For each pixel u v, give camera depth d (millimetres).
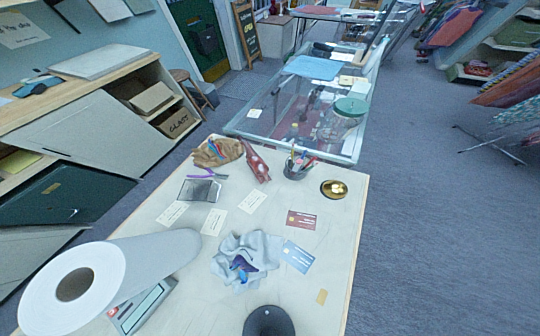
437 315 930
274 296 331
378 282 1017
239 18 1978
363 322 911
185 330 302
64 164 913
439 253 1111
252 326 302
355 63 834
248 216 425
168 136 1537
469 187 1405
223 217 423
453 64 2474
